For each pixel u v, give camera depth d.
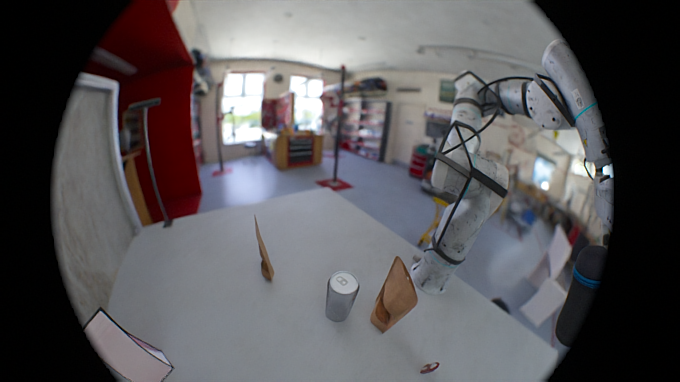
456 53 1.602
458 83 0.353
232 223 0.654
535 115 0.099
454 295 0.370
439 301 0.362
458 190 0.309
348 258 0.545
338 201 0.933
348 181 3.419
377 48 2.678
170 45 0.591
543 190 2.271
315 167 4.215
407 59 2.850
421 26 1.283
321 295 0.404
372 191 3.028
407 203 2.670
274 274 0.452
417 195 3.040
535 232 1.699
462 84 0.333
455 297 0.362
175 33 0.457
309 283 0.438
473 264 1.316
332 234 0.662
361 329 0.312
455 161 0.294
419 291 0.409
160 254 0.379
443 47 1.604
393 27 1.594
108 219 0.199
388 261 0.535
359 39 2.376
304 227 0.690
